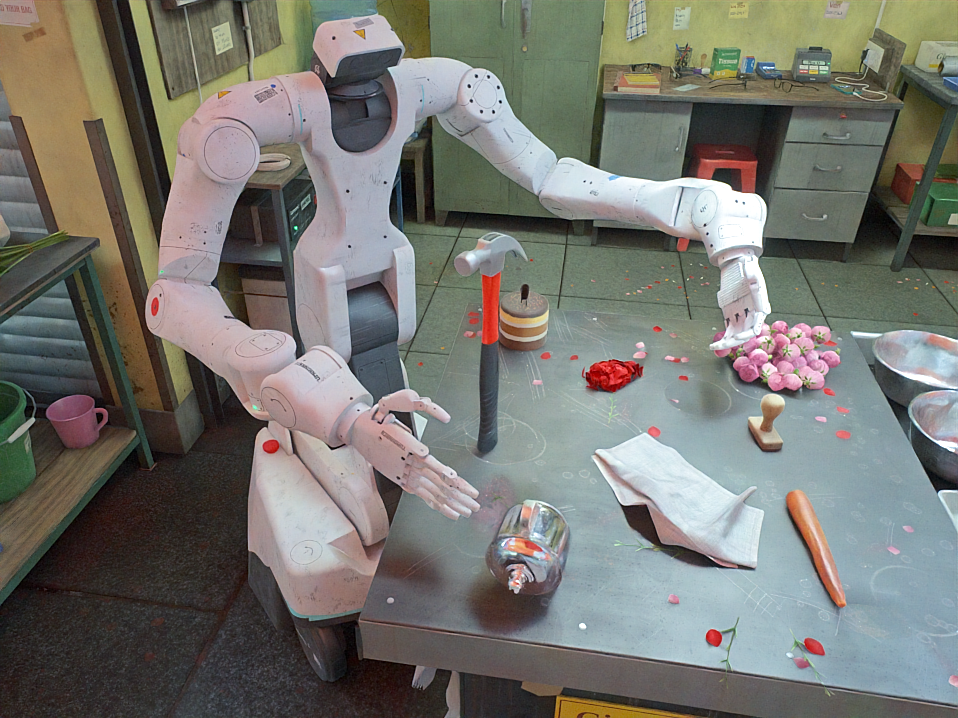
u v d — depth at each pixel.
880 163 3.829
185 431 2.350
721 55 3.443
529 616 0.830
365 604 0.843
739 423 1.128
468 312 1.412
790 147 3.328
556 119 3.517
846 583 0.874
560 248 3.716
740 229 1.145
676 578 0.877
